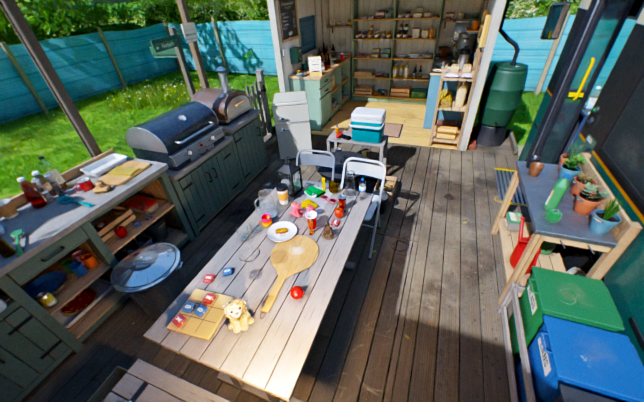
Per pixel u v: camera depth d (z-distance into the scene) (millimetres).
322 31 5682
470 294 2343
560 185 1781
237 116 3416
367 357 1992
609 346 1409
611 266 1794
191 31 3270
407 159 4162
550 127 3395
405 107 5864
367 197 2226
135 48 9661
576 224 1785
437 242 2822
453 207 3238
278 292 1564
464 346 2016
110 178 2309
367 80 6312
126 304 2445
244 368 1266
